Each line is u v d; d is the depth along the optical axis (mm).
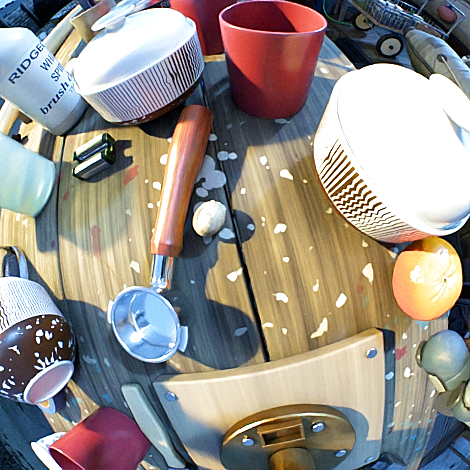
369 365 131
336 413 118
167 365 157
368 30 1164
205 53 199
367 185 89
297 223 168
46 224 183
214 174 177
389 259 160
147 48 96
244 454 110
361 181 91
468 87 436
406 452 115
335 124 93
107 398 152
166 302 127
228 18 105
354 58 1226
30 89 103
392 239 116
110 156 175
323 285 160
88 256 174
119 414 143
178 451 140
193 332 160
